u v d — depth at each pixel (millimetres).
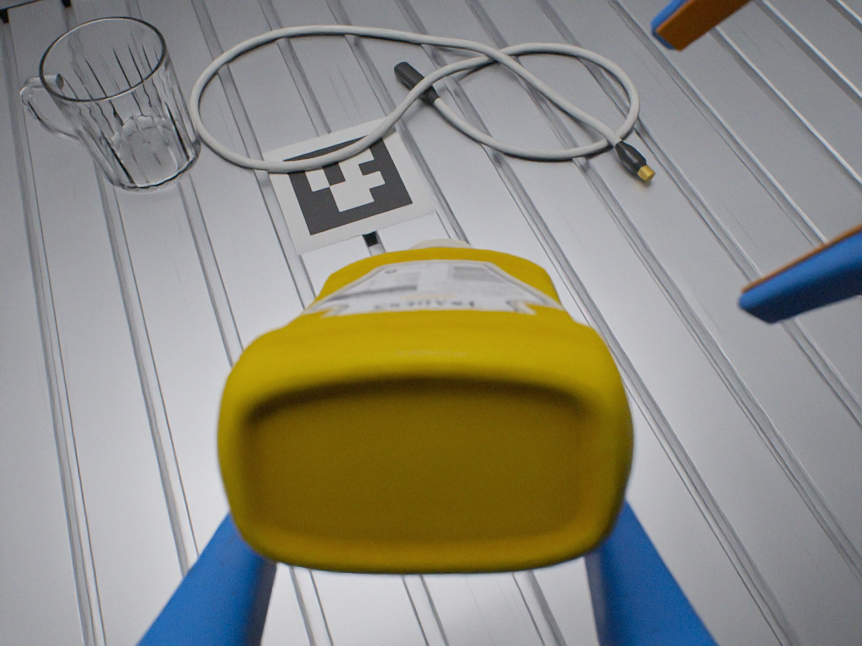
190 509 410
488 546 121
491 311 131
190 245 504
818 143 534
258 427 119
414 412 117
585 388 114
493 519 120
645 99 558
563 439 117
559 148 536
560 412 116
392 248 496
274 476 121
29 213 534
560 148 536
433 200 531
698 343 463
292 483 121
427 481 120
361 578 387
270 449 120
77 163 548
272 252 498
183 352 461
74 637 378
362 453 119
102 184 546
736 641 364
